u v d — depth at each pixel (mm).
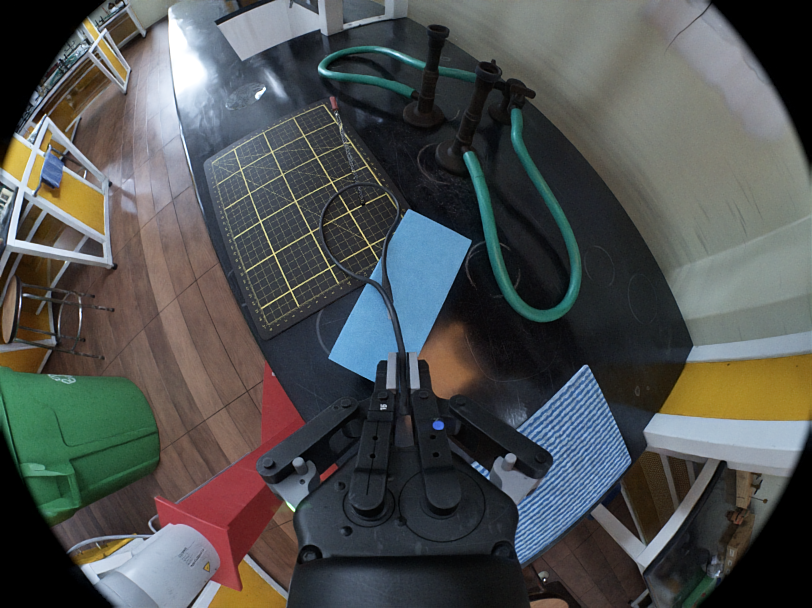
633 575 826
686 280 410
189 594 120
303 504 76
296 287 277
